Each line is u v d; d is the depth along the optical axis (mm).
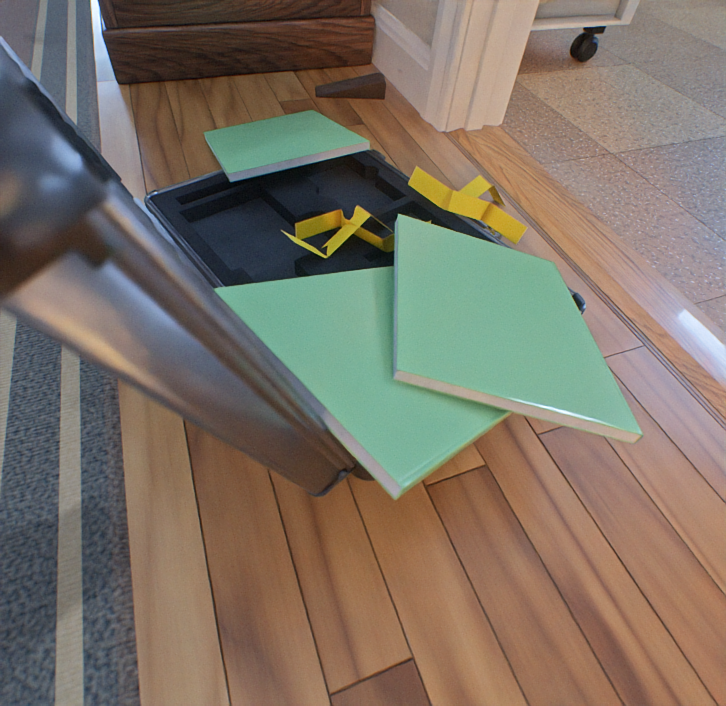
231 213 541
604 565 344
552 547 350
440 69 703
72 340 111
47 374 414
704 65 1019
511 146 726
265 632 305
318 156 539
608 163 721
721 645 317
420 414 271
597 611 325
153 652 294
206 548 334
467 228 521
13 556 320
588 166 711
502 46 663
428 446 252
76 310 106
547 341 358
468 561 340
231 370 157
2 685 277
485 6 624
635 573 342
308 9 801
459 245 444
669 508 375
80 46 865
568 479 386
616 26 1153
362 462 238
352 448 241
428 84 735
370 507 360
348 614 314
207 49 786
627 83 928
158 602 311
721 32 1177
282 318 296
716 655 313
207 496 358
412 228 442
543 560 344
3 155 83
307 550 338
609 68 973
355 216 490
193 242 477
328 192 580
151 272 112
